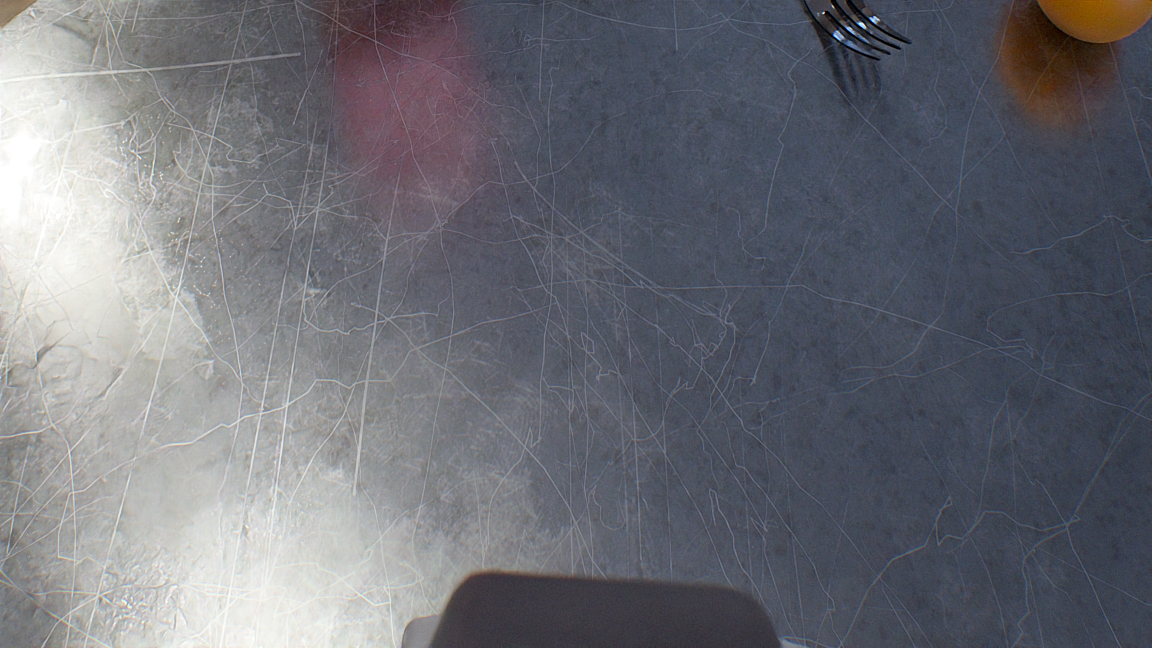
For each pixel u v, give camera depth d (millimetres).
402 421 412
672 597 71
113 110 496
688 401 402
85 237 467
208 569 396
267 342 434
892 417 391
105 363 439
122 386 433
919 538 372
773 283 419
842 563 371
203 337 439
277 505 404
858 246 422
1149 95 437
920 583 366
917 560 369
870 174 436
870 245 422
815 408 396
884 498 379
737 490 386
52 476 420
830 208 431
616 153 454
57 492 417
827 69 460
